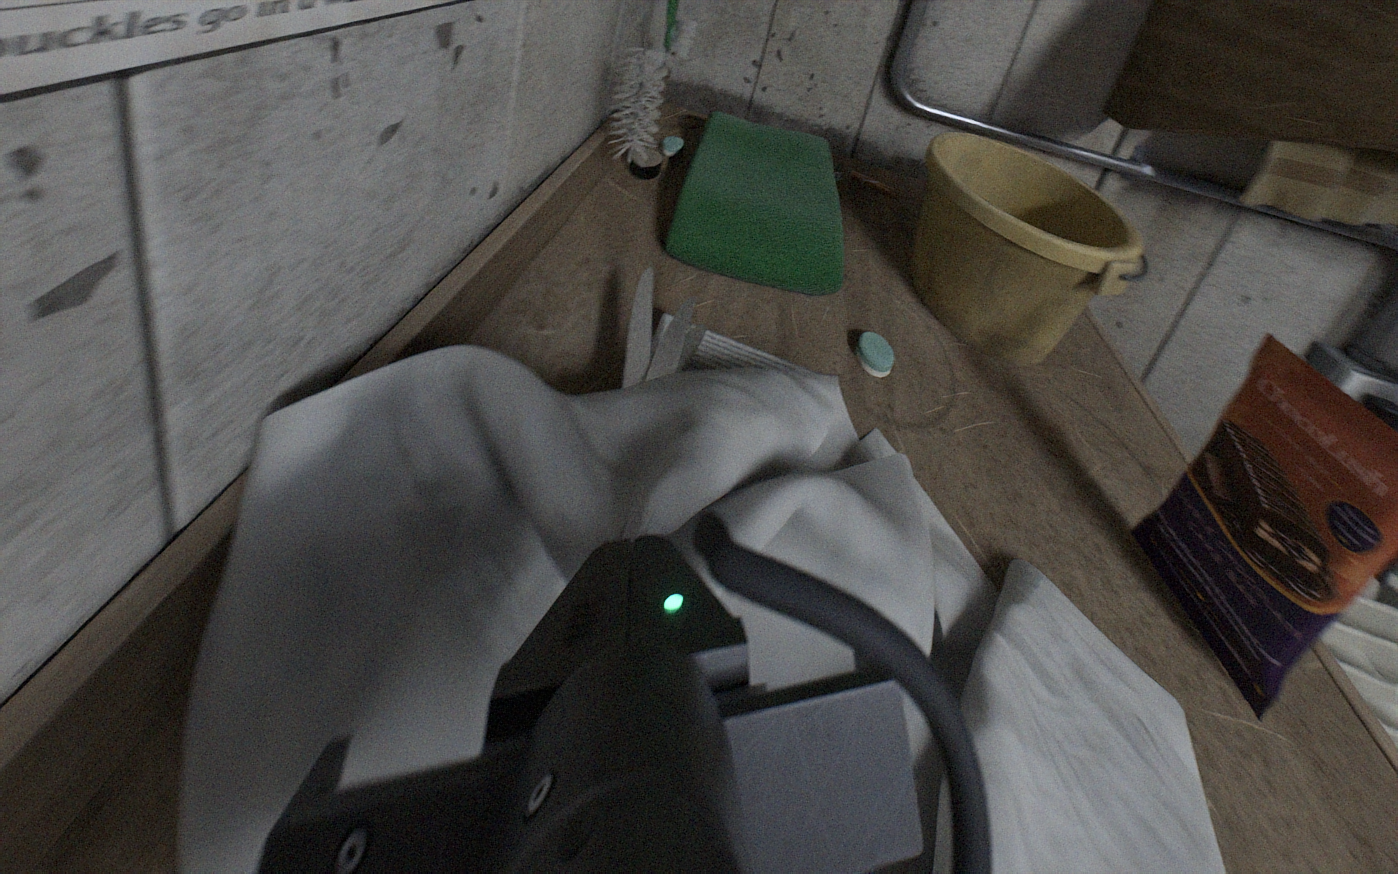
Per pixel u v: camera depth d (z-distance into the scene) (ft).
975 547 0.978
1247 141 2.167
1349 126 1.291
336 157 0.726
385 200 0.849
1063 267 1.290
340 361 0.844
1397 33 1.242
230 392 0.657
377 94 0.771
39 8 0.386
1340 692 0.888
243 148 0.591
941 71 2.377
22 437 0.462
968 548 0.974
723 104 2.656
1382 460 0.755
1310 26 1.452
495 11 1.021
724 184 1.740
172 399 0.588
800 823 0.345
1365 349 2.177
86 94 0.444
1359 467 0.766
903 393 1.273
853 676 0.396
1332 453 0.793
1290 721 0.835
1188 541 0.946
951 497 1.057
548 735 0.323
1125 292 2.418
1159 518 1.000
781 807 0.347
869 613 0.213
